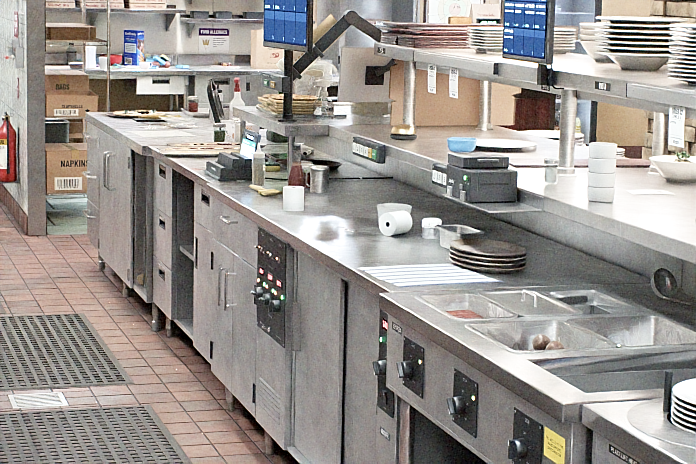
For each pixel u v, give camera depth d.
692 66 4.258
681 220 4.259
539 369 3.581
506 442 3.648
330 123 6.772
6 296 8.902
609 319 4.125
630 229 4.180
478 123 6.640
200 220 6.940
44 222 10.951
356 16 6.856
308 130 6.680
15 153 11.278
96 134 9.320
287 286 5.542
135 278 8.353
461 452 4.556
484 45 5.847
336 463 5.134
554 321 4.080
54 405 6.715
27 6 10.708
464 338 3.870
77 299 8.866
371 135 6.309
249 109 7.366
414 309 4.192
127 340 7.917
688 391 3.193
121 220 8.578
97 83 14.660
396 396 4.478
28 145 10.844
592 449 3.317
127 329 8.159
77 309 8.607
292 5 6.529
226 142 8.015
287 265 5.531
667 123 5.215
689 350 3.797
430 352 4.102
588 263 4.925
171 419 6.546
